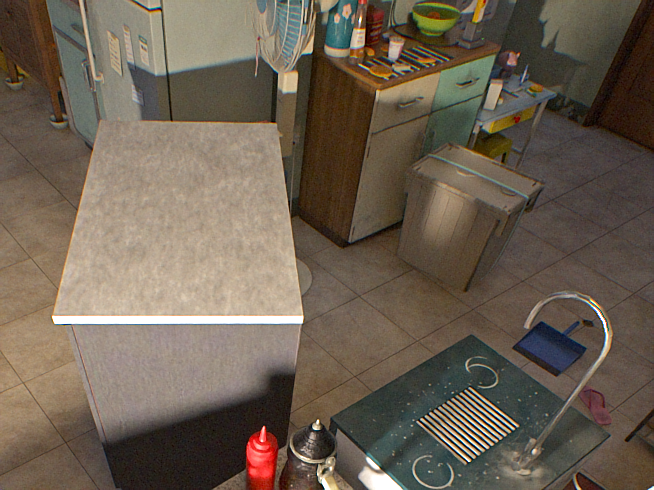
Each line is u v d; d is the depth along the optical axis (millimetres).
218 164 1724
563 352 2576
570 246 3067
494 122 2947
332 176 2770
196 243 1487
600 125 3895
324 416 2311
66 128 3625
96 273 1401
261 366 1467
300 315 1338
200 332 1364
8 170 3310
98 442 2194
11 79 3883
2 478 2084
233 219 1557
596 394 2415
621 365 2546
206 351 1416
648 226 3207
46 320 2583
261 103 2544
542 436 954
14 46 3574
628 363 2555
